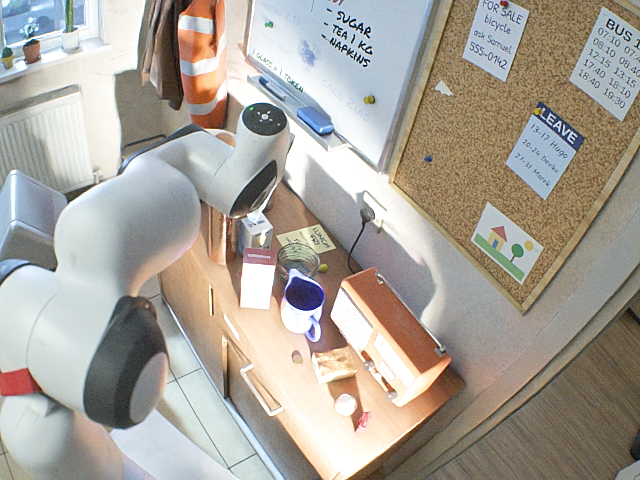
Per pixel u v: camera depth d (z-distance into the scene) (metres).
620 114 0.553
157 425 0.921
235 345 1.180
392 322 0.964
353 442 0.920
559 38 0.589
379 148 1.058
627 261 0.625
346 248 1.345
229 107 1.673
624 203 0.612
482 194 0.852
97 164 2.367
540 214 0.752
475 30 0.716
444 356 0.923
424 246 1.067
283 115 0.652
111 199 0.356
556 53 0.606
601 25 0.516
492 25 0.682
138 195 0.381
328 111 1.166
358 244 1.288
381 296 1.009
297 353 1.056
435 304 1.102
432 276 1.078
